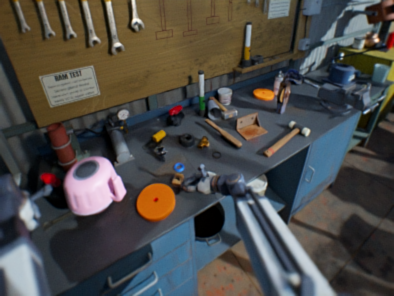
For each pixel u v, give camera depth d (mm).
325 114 1297
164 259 820
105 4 942
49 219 768
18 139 1071
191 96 1557
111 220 759
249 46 1449
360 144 2202
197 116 1351
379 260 1277
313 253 1347
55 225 747
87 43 991
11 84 974
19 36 849
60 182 804
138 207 780
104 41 1027
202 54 1355
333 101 1331
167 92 1427
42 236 712
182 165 979
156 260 795
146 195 825
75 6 913
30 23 853
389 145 2186
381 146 2182
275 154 1019
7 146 964
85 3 899
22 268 304
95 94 1096
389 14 1979
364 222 1499
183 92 1500
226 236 1292
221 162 992
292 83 1713
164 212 758
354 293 1143
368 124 2089
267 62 1552
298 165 1294
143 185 894
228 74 1676
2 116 997
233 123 1264
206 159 1014
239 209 517
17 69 885
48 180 791
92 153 1084
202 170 769
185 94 1506
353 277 1211
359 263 1274
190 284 1027
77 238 704
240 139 1132
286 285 318
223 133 1128
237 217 541
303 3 1712
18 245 328
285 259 361
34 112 978
